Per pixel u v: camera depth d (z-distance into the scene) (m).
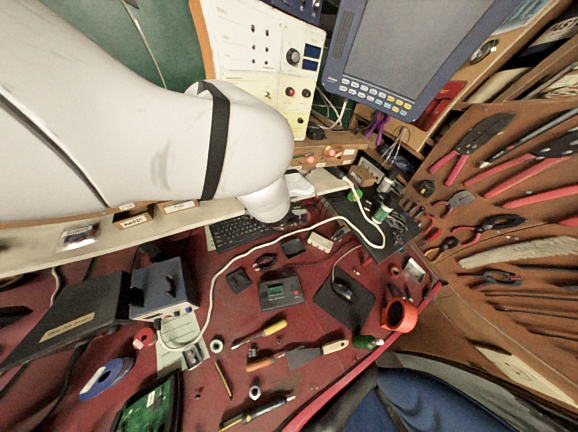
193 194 0.091
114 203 0.060
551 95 0.382
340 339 0.452
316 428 0.369
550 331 0.450
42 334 0.312
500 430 0.314
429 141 0.569
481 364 0.592
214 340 0.414
